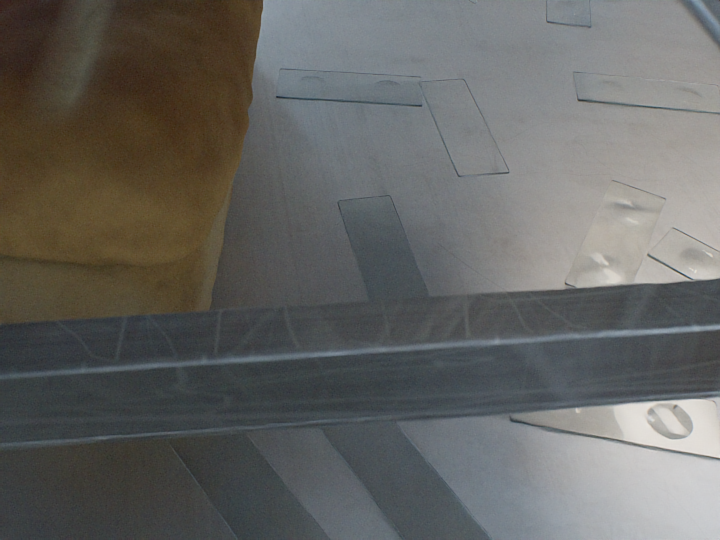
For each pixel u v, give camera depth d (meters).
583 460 0.298
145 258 0.248
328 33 0.475
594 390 0.150
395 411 0.149
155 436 0.148
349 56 0.461
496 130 0.420
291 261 0.359
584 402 0.153
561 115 0.428
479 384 0.145
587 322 0.165
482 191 0.390
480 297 0.169
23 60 0.255
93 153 0.236
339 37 0.473
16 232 0.244
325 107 0.430
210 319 0.165
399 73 0.451
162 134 0.244
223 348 0.160
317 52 0.463
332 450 0.299
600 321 0.166
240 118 0.280
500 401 0.150
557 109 0.432
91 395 0.137
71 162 0.235
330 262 0.359
